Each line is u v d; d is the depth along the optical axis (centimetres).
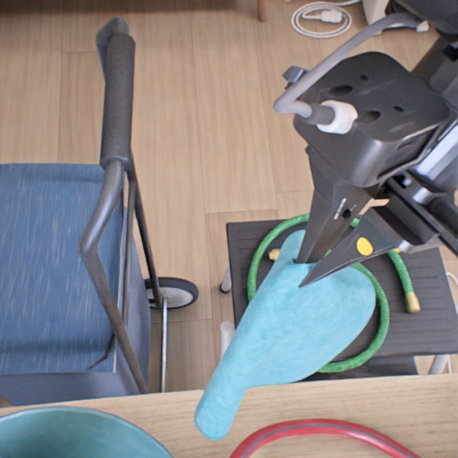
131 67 58.4
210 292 150.4
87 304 84.1
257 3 187.2
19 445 58.6
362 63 25.8
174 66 183.1
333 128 22.8
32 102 175.5
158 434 64.0
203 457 63.1
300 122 25.7
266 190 164.3
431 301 100.5
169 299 141.6
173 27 190.1
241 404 65.5
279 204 162.4
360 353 95.4
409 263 103.5
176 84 180.1
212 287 151.0
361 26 192.1
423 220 31.4
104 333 82.8
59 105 175.3
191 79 181.1
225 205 161.8
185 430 64.2
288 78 35.7
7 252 87.0
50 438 58.9
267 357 44.1
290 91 20.4
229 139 171.6
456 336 97.9
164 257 154.4
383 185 32.1
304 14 192.8
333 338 46.0
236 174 166.4
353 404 65.9
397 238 30.3
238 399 44.2
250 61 184.8
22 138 169.8
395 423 65.2
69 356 80.9
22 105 174.9
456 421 65.5
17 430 57.7
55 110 174.5
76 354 81.1
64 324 82.5
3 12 190.4
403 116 24.2
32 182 92.7
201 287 150.9
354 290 43.6
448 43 29.1
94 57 183.7
